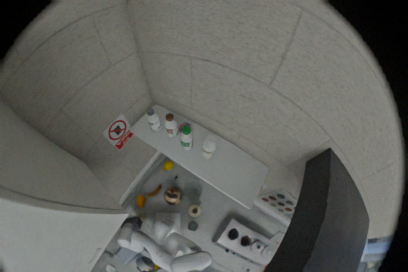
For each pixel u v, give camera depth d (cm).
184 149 48.9
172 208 98.3
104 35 16.7
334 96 10.6
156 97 53.8
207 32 17.4
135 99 48.7
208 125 50.5
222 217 95.4
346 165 16.6
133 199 100.4
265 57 16.2
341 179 15.9
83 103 28.4
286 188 48.5
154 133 52.4
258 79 22.1
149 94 54.0
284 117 25.5
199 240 89.1
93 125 37.4
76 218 14.8
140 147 74.9
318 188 19.4
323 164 20.4
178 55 27.6
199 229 92.3
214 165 47.2
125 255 66.5
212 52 22.2
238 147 50.2
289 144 30.8
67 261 13.6
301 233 17.6
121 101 42.8
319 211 15.8
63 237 12.3
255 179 45.1
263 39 12.8
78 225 15.8
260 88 23.8
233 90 29.5
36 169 10.5
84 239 18.6
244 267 77.6
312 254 11.3
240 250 73.3
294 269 12.4
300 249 14.8
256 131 36.8
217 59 23.5
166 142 50.7
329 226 12.6
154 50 28.8
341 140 14.9
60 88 17.6
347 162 15.8
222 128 46.7
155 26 19.5
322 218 13.9
